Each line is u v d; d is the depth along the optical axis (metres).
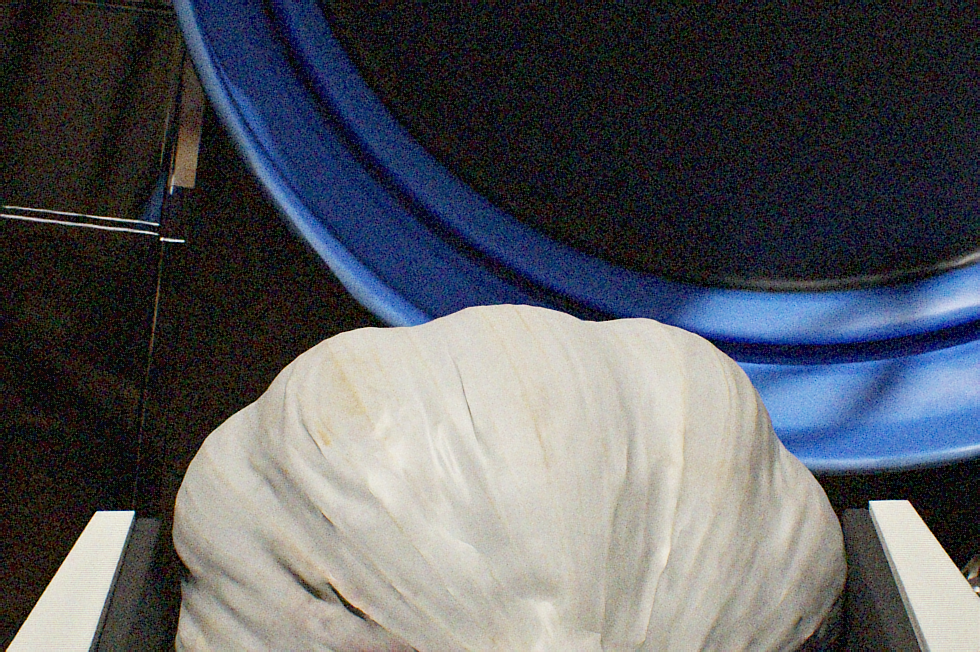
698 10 0.385
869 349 0.404
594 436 0.198
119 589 0.199
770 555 0.202
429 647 0.194
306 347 0.410
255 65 0.372
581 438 0.197
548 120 0.393
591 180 0.398
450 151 0.395
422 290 0.384
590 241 0.402
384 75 0.390
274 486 0.202
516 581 0.193
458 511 0.196
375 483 0.196
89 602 0.194
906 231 0.404
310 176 0.377
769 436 0.209
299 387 0.204
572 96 0.391
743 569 0.200
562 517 0.194
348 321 0.409
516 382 0.199
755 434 0.206
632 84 0.390
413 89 0.391
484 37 0.387
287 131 0.375
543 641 0.191
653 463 0.200
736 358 0.402
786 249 0.404
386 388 0.201
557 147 0.395
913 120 0.395
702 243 0.403
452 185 0.391
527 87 0.391
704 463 0.201
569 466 0.196
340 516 0.196
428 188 0.388
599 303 0.395
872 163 0.398
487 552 0.194
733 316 0.400
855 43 0.388
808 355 0.404
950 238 0.405
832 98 0.392
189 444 0.416
